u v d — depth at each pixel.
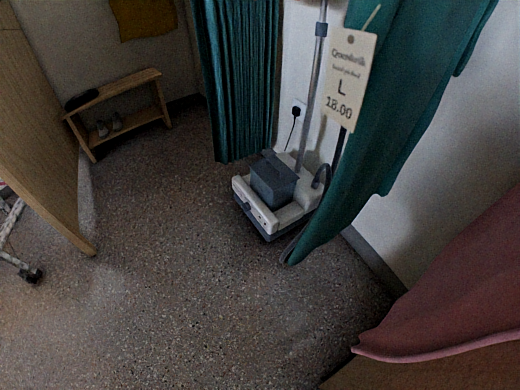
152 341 0.712
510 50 0.135
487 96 0.208
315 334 0.681
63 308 0.792
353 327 0.672
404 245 0.593
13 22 0.582
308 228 0.294
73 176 1.082
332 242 0.895
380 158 0.262
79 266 0.922
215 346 0.693
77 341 0.704
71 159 1.135
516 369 0.086
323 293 0.769
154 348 0.696
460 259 0.246
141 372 0.640
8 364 0.599
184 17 1.174
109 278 0.878
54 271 0.910
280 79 0.798
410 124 0.239
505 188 0.236
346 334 0.661
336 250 0.870
